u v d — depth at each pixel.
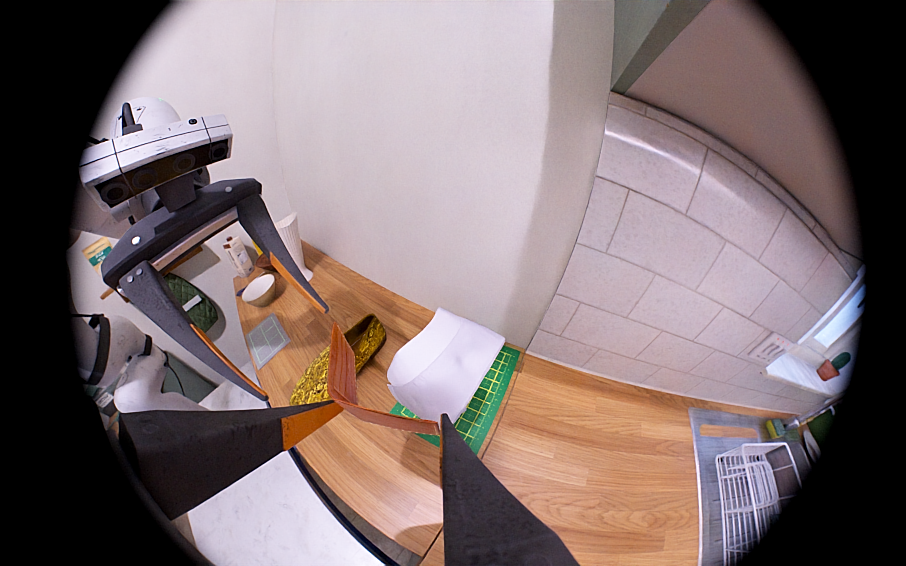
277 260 0.098
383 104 0.253
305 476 0.173
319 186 0.485
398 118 0.261
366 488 0.150
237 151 0.347
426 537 0.098
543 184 0.232
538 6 0.079
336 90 0.262
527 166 0.229
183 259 0.234
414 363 0.224
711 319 0.151
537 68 0.142
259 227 0.089
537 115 0.182
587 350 0.329
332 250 0.655
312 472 0.468
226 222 0.072
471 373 0.219
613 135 0.145
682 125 0.086
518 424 0.273
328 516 0.116
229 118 0.240
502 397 0.319
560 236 0.259
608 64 0.098
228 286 0.476
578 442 0.226
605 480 0.149
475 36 0.136
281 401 0.224
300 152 0.449
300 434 0.050
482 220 0.307
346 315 0.458
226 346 0.458
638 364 0.278
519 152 0.223
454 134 0.245
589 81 0.124
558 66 0.129
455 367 0.222
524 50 0.131
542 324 0.350
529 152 0.217
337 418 0.241
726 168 0.070
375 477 0.170
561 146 0.192
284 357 0.309
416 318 0.480
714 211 0.104
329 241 0.631
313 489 0.154
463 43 0.148
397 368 0.227
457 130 0.239
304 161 0.462
